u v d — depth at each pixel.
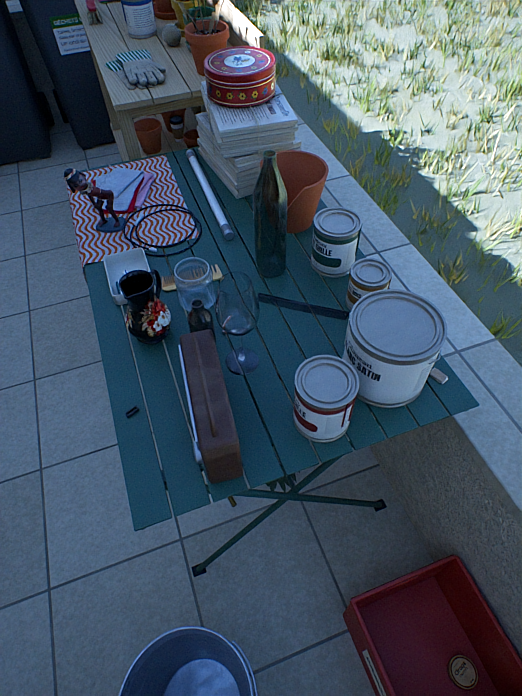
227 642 1.043
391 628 1.278
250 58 1.235
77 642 1.286
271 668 1.239
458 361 1.118
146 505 0.788
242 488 0.802
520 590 1.005
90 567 1.403
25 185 2.681
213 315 1.053
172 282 1.113
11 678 1.241
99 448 1.645
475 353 1.131
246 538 1.443
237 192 1.319
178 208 1.305
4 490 1.559
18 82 2.497
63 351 1.920
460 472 1.096
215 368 0.788
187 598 1.345
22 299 2.112
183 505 0.786
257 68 1.195
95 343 1.942
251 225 1.252
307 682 1.218
